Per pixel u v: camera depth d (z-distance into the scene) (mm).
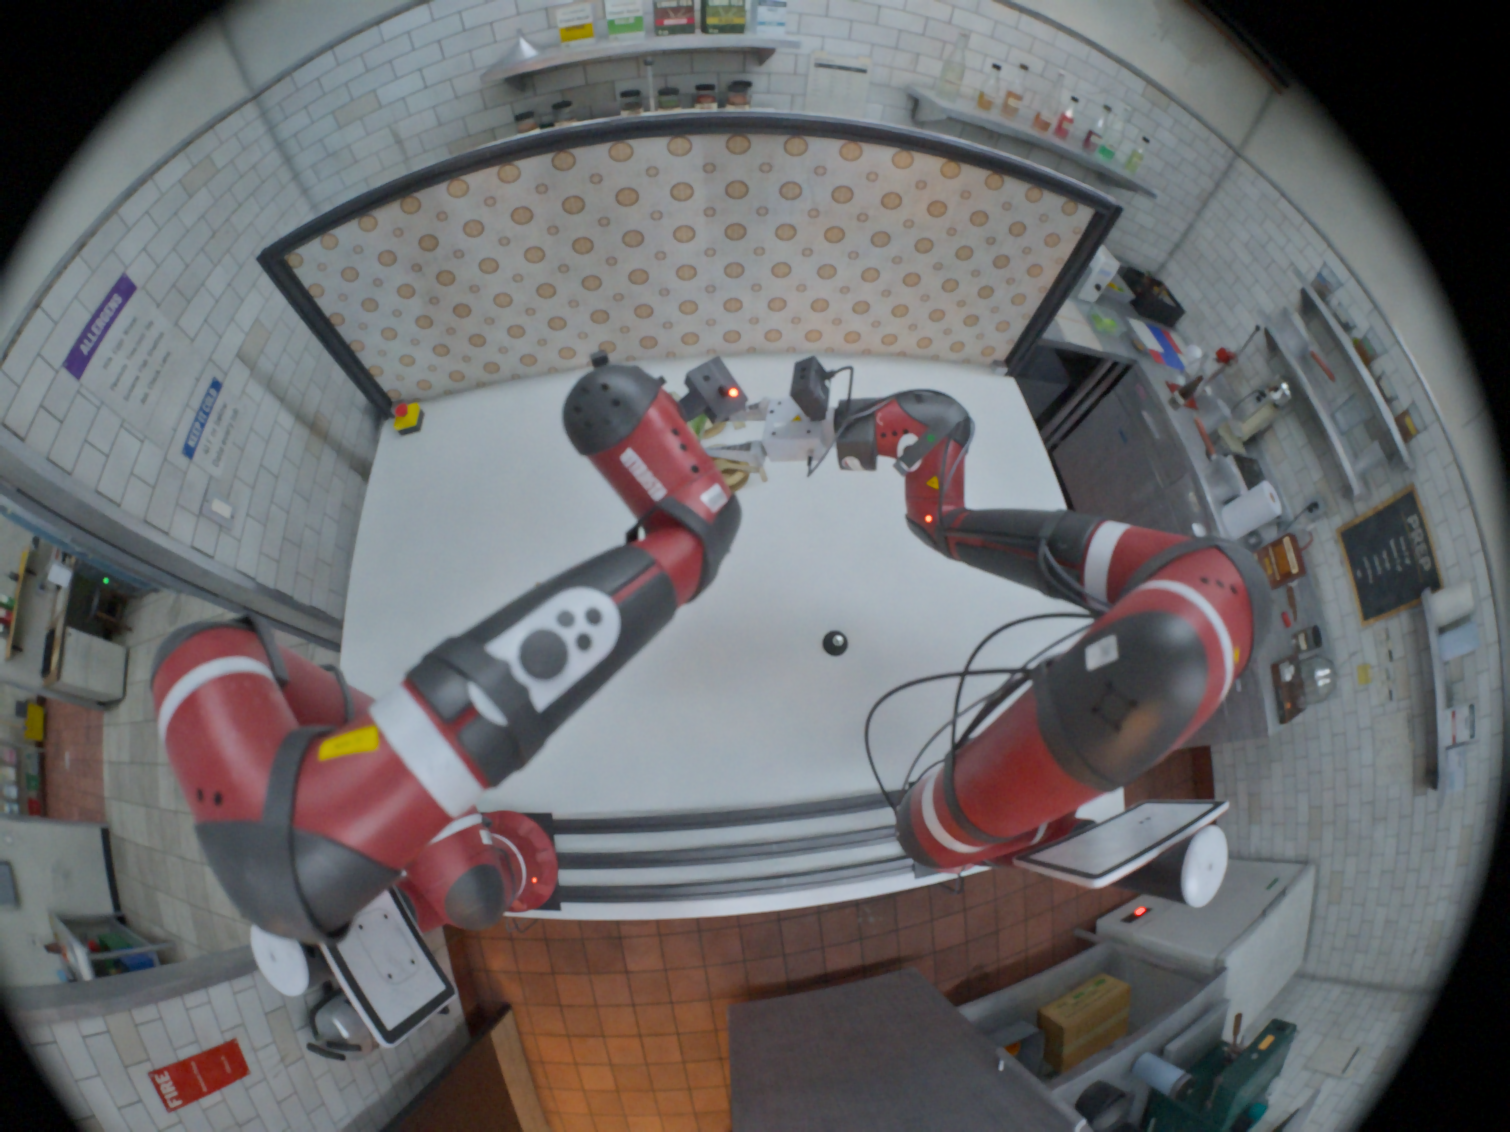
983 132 901
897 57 674
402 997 355
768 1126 753
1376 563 576
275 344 856
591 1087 1444
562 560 1033
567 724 950
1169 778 1738
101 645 1553
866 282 941
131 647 1876
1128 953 1204
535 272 842
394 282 752
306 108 435
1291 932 737
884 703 962
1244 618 198
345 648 984
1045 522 413
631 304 984
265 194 568
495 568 1030
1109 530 348
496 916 550
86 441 300
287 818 174
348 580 1320
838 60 716
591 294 936
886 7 488
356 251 632
